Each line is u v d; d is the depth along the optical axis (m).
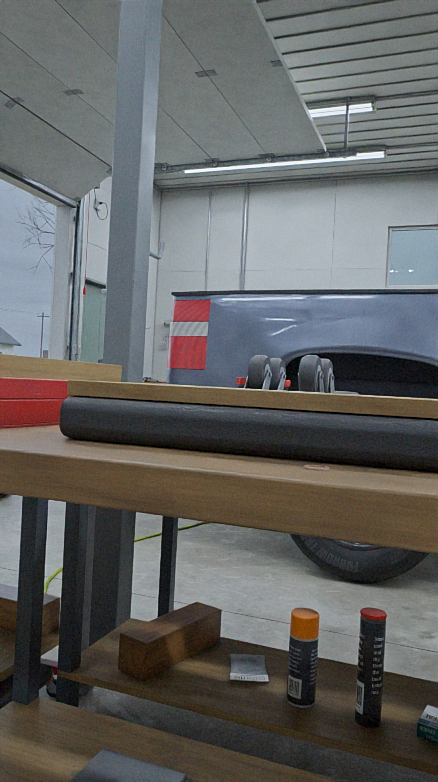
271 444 0.488
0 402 0.628
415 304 2.844
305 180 7.675
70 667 1.429
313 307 3.011
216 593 2.651
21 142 5.263
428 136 6.208
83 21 3.697
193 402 0.518
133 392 0.536
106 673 1.433
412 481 0.405
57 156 5.656
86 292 7.000
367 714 1.259
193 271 8.229
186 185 8.155
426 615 2.521
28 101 4.821
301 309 3.030
